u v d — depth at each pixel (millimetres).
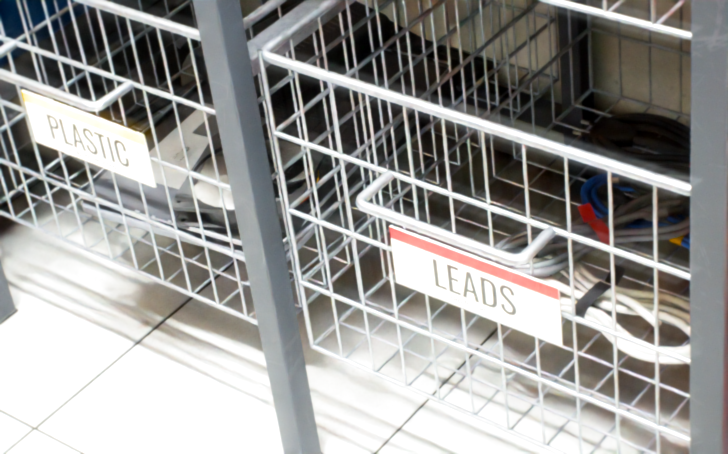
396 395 1580
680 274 1111
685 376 1555
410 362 1615
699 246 1054
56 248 1829
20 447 1585
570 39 1632
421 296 1691
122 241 1825
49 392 1642
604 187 1537
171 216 1563
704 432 1148
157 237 1823
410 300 1688
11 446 1591
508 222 1771
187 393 1617
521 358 1601
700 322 1091
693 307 1087
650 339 1601
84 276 1783
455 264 1246
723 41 954
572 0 1650
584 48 1687
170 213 1567
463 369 1598
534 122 1625
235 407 1594
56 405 1626
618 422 1237
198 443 1561
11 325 1732
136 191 1602
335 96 1689
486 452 1507
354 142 1620
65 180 1677
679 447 1485
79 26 1866
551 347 1608
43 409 1623
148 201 1586
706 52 966
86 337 1702
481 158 1869
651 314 1387
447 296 1273
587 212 1485
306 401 1478
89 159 1484
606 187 1536
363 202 1211
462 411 1350
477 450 1511
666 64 1670
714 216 1032
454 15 1816
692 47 970
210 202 1548
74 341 1699
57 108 1470
